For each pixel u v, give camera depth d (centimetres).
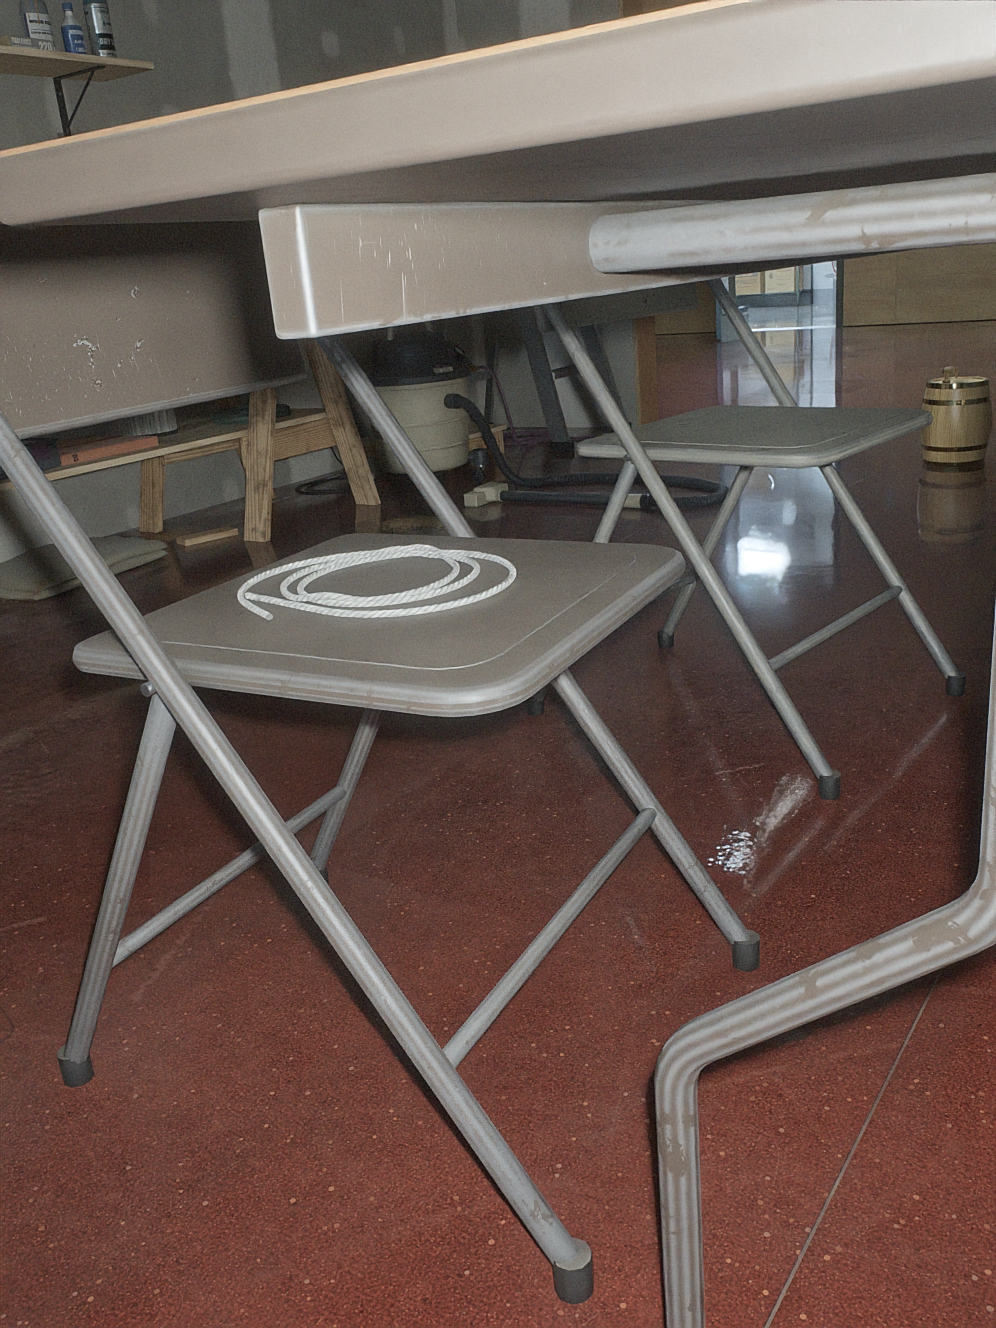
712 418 173.6
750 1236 84.2
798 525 291.1
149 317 98.2
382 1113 99.8
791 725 148.8
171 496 373.1
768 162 36.2
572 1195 89.3
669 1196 67.5
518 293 46.6
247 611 92.4
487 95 24.5
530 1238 85.7
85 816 162.5
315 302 36.8
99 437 316.8
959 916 51.9
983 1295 77.9
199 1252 87.1
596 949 120.7
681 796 152.7
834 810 145.4
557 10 439.2
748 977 113.9
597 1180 90.5
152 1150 97.9
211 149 29.1
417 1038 79.4
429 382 358.2
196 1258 86.5
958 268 843.7
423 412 362.3
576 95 23.4
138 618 79.5
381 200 37.9
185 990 119.9
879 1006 107.9
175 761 178.8
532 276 47.3
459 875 137.8
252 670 78.9
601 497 331.3
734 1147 92.6
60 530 78.9
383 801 158.9
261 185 28.8
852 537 275.1
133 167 30.7
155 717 84.1
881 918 121.7
